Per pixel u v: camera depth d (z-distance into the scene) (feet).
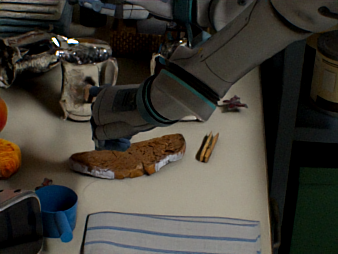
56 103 5.150
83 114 4.950
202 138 4.931
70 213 4.167
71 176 4.605
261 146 4.895
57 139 4.863
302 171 5.886
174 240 4.211
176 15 4.880
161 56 4.894
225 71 3.496
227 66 3.469
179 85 3.693
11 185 4.524
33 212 3.999
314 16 3.086
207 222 4.315
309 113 5.692
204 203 4.475
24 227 3.983
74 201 4.259
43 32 5.308
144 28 5.573
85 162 4.636
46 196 4.297
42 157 4.726
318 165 5.891
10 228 3.924
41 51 5.240
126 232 4.239
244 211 4.438
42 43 5.252
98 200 4.458
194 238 4.227
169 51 5.009
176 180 4.617
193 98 3.693
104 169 4.582
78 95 4.890
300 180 5.921
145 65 5.540
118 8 4.878
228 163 4.755
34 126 4.954
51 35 5.343
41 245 4.089
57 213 4.117
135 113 4.029
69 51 4.980
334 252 6.231
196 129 5.000
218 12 4.776
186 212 4.413
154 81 3.789
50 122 4.992
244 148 4.872
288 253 6.265
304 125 5.579
